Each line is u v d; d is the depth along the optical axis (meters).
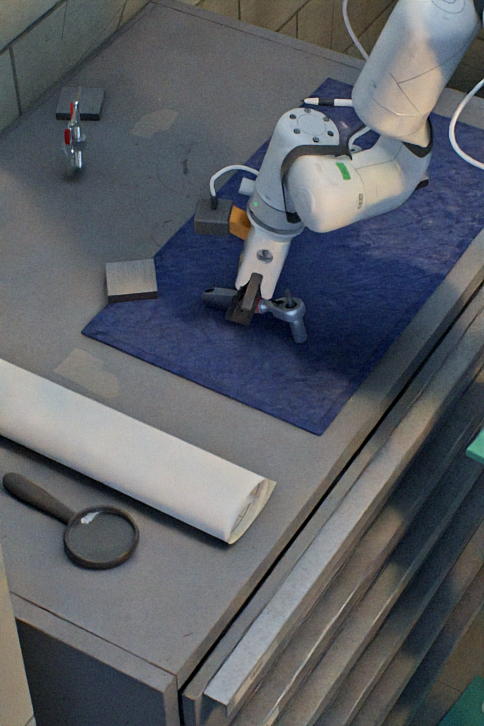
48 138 2.402
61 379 2.056
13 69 2.394
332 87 2.466
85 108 2.429
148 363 2.073
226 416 2.006
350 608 2.038
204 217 1.993
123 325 2.115
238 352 2.076
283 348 2.079
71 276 2.190
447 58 1.660
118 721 1.828
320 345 2.081
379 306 2.129
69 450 1.919
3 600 1.475
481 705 2.752
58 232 2.254
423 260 2.189
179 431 1.990
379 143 1.898
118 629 1.788
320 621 1.999
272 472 1.941
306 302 2.138
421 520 2.277
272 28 3.073
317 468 1.944
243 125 2.413
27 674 1.877
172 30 2.589
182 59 2.533
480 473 2.490
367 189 1.852
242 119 2.423
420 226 2.238
